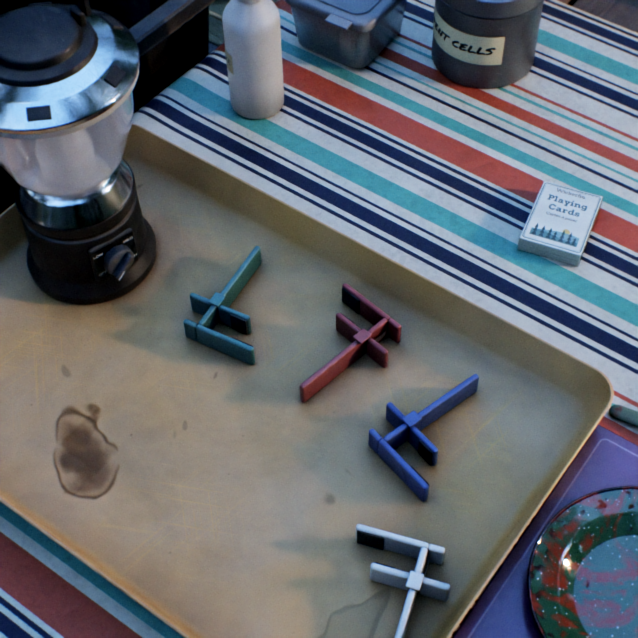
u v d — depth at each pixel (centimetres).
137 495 101.4
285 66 137.4
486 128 130.4
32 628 94.0
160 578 96.5
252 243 119.5
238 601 95.2
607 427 105.6
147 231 117.6
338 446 104.3
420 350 110.8
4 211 117.2
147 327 112.9
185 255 118.6
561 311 114.0
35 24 96.1
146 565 97.3
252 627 93.8
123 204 108.7
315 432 105.2
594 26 141.2
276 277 116.7
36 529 99.8
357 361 110.1
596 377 104.4
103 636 93.6
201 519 99.9
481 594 95.4
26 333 112.7
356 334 108.5
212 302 111.1
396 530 99.0
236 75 127.0
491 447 104.0
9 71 94.0
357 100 133.5
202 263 117.9
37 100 93.4
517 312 114.0
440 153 128.0
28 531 99.7
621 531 98.1
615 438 104.4
